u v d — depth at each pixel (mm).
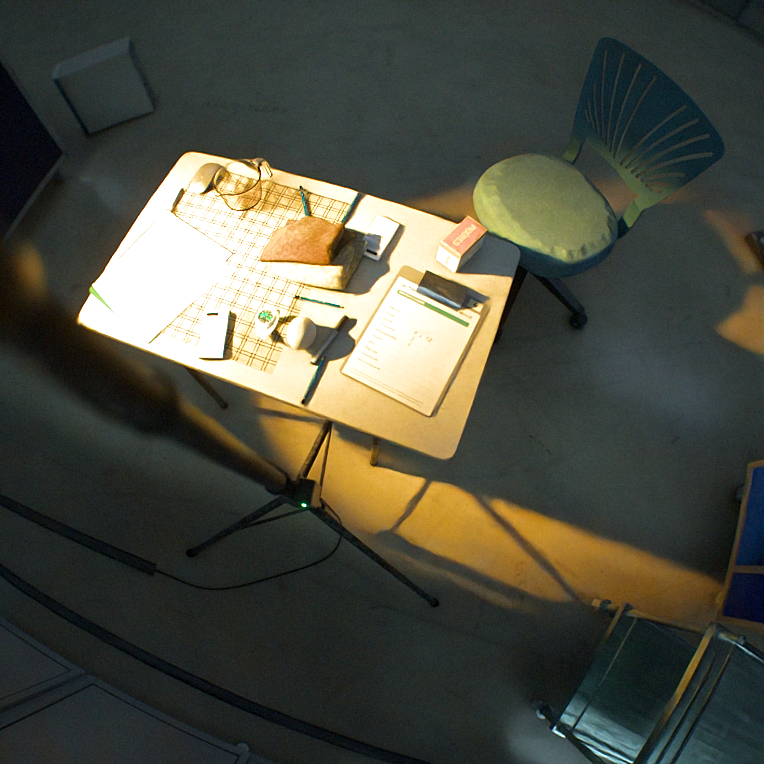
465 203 2002
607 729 1300
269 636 1584
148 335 1019
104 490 1657
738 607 1445
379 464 1734
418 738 1529
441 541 1687
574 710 1312
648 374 1872
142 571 1603
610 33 2447
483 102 2167
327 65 2185
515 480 1747
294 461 1721
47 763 891
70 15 2336
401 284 1073
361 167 2020
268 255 1035
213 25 2265
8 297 139
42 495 1635
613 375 1860
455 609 1637
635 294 1953
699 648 955
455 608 1638
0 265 131
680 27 2590
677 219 2076
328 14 2311
